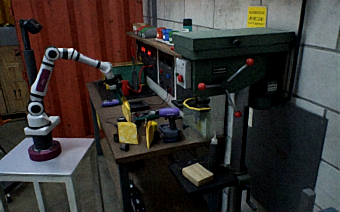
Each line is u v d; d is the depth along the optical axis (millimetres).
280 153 1377
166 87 2346
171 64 2146
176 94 2154
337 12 993
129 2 3174
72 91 3244
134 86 2677
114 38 3237
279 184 1420
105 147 3100
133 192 2282
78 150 1642
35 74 1533
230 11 1597
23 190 2746
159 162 2799
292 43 1212
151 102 2432
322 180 1169
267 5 1313
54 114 3258
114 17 3151
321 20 1058
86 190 2729
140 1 3188
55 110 3251
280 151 1375
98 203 1919
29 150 1561
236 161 1402
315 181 1200
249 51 1119
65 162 1524
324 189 1167
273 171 1448
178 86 2090
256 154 1563
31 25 1415
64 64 3131
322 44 1070
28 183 2850
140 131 1911
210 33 1147
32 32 1428
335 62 1031
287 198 1380
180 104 1895
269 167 1474
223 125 1815
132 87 2615
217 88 1175
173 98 2238
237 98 1291
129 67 2795
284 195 1397
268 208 1536
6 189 2548
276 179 1436
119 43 3253
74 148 1665
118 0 3091
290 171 1331
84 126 3438
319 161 1164
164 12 2569
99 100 2506
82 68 3233
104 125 2012
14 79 4135
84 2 2994
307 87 1169
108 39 3228
